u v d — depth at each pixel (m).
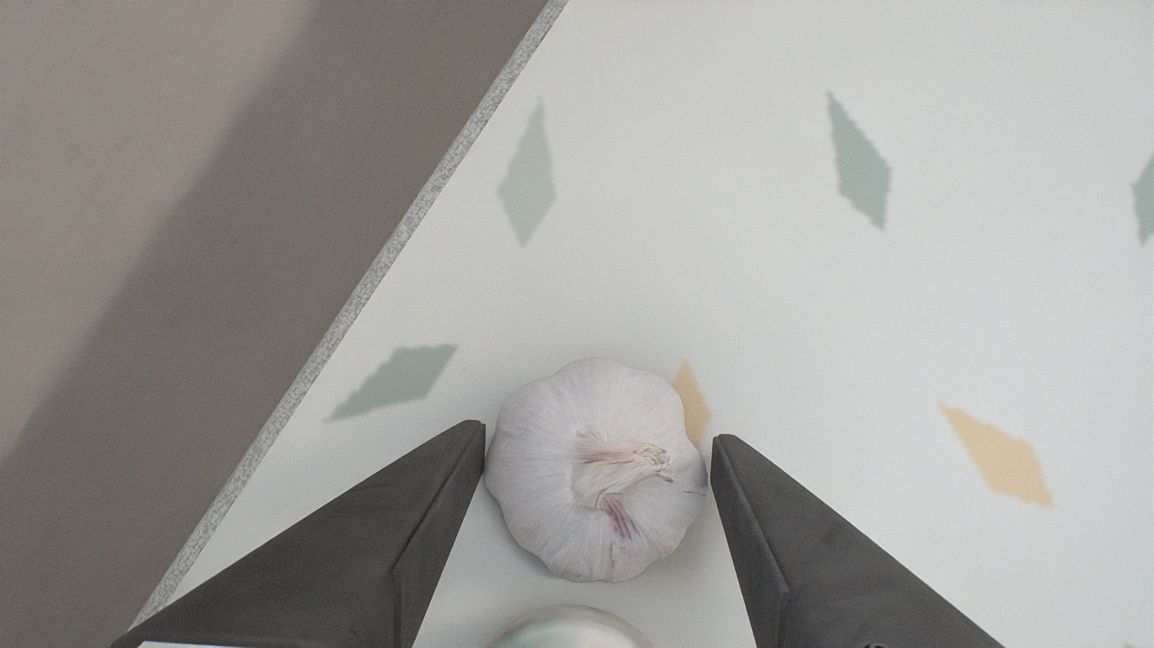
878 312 0.240
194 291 0.401
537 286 0.242
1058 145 0.244
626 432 0.198
